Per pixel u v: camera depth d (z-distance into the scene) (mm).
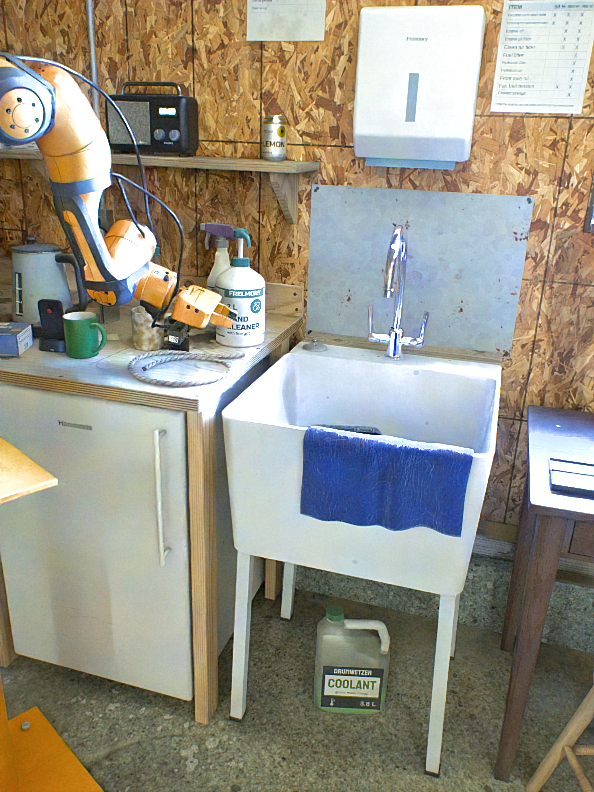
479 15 1560
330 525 1447
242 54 1866
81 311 1779
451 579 1411
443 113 1650
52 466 1622
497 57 1690
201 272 2122
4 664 1900
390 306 1978
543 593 1413
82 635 1790
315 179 1923
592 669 1975
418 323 1971
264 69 1862
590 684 1920
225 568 1869
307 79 1839
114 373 1526
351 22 1760
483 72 1711
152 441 1511
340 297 2013
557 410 1791
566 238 1784
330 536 1458
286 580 2071
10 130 963
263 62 1857
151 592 1666
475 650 2032
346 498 1378
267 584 2205
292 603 2115
